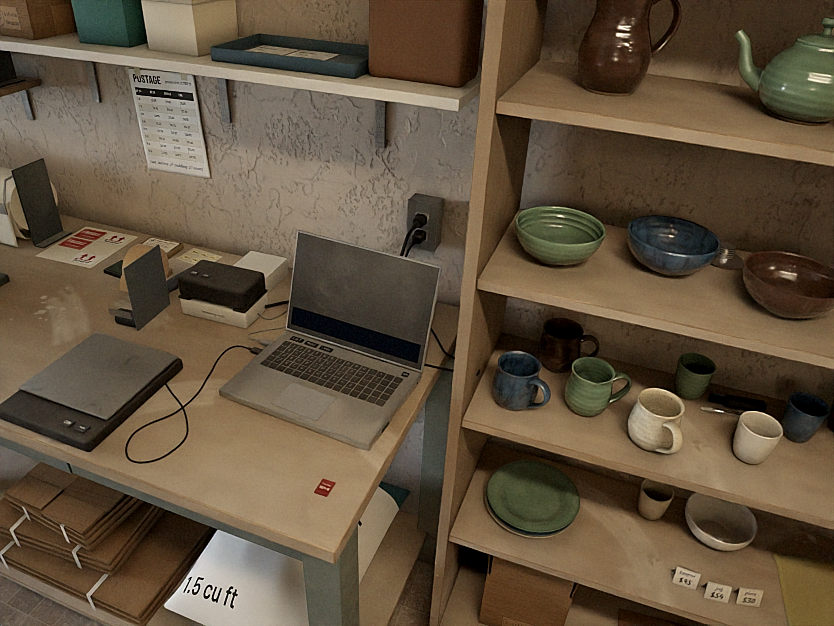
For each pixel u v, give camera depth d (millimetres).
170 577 1646
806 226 1182
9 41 1284
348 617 1113
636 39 913
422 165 1398
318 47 1270
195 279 1385
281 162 1523
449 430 1272
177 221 1738
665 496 1509
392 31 1069
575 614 1699
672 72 1132
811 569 1401
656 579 1371
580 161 1272
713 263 1158
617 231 1261
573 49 1171
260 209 1617
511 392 1239
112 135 1665
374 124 1388
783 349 950
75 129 1700
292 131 1469
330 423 1144
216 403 1199
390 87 1064
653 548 1439
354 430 1132
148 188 1715
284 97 1432
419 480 1926
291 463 1082
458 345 1156
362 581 1724
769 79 884
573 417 1270
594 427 1248
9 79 1614
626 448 1203
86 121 1672
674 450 1127
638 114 887
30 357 1286
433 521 1835
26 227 1659
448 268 1509
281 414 1161
